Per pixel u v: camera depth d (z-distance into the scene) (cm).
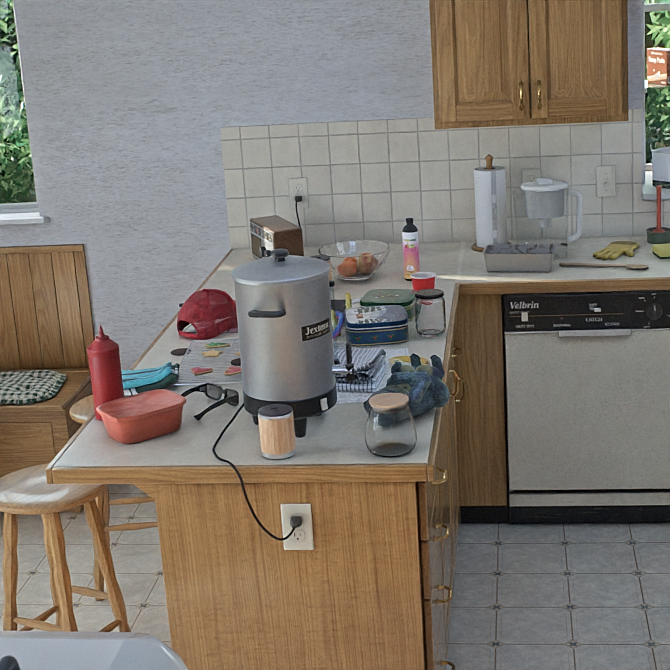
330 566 312.7
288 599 316.5
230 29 498.7
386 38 492.4
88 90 512.0
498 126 495.4
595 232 501.8
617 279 442.3
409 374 327.1
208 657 323.7
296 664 321.2
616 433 459.2
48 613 402.1
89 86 511.5
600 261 466.3
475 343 458.9
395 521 307.4
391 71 495.5
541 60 456.1
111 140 516.4
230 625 320.5
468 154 499.7
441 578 355.5
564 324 450.4
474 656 397.1
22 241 532.5
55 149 520.2
